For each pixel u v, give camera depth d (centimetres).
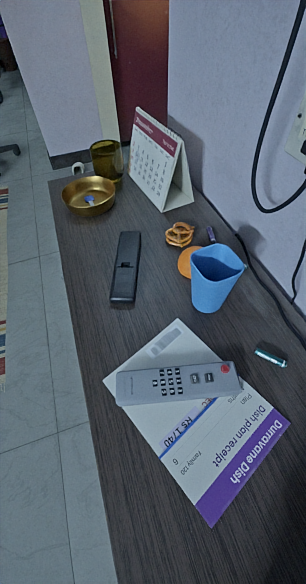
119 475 29.0
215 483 28.0
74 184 61.2
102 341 39.2
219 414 32.2
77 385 96.3
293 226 38.2
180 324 39.8
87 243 52.5
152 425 31.8
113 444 30.9
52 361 102.5
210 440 30.5
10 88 329.7
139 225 55.1
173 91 62.3
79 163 188.5
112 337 39.5
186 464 29.2
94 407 33.5
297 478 28.0
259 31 33.8
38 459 82.7
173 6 51.4
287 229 39.5
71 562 68.0
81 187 62.7
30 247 143.7
